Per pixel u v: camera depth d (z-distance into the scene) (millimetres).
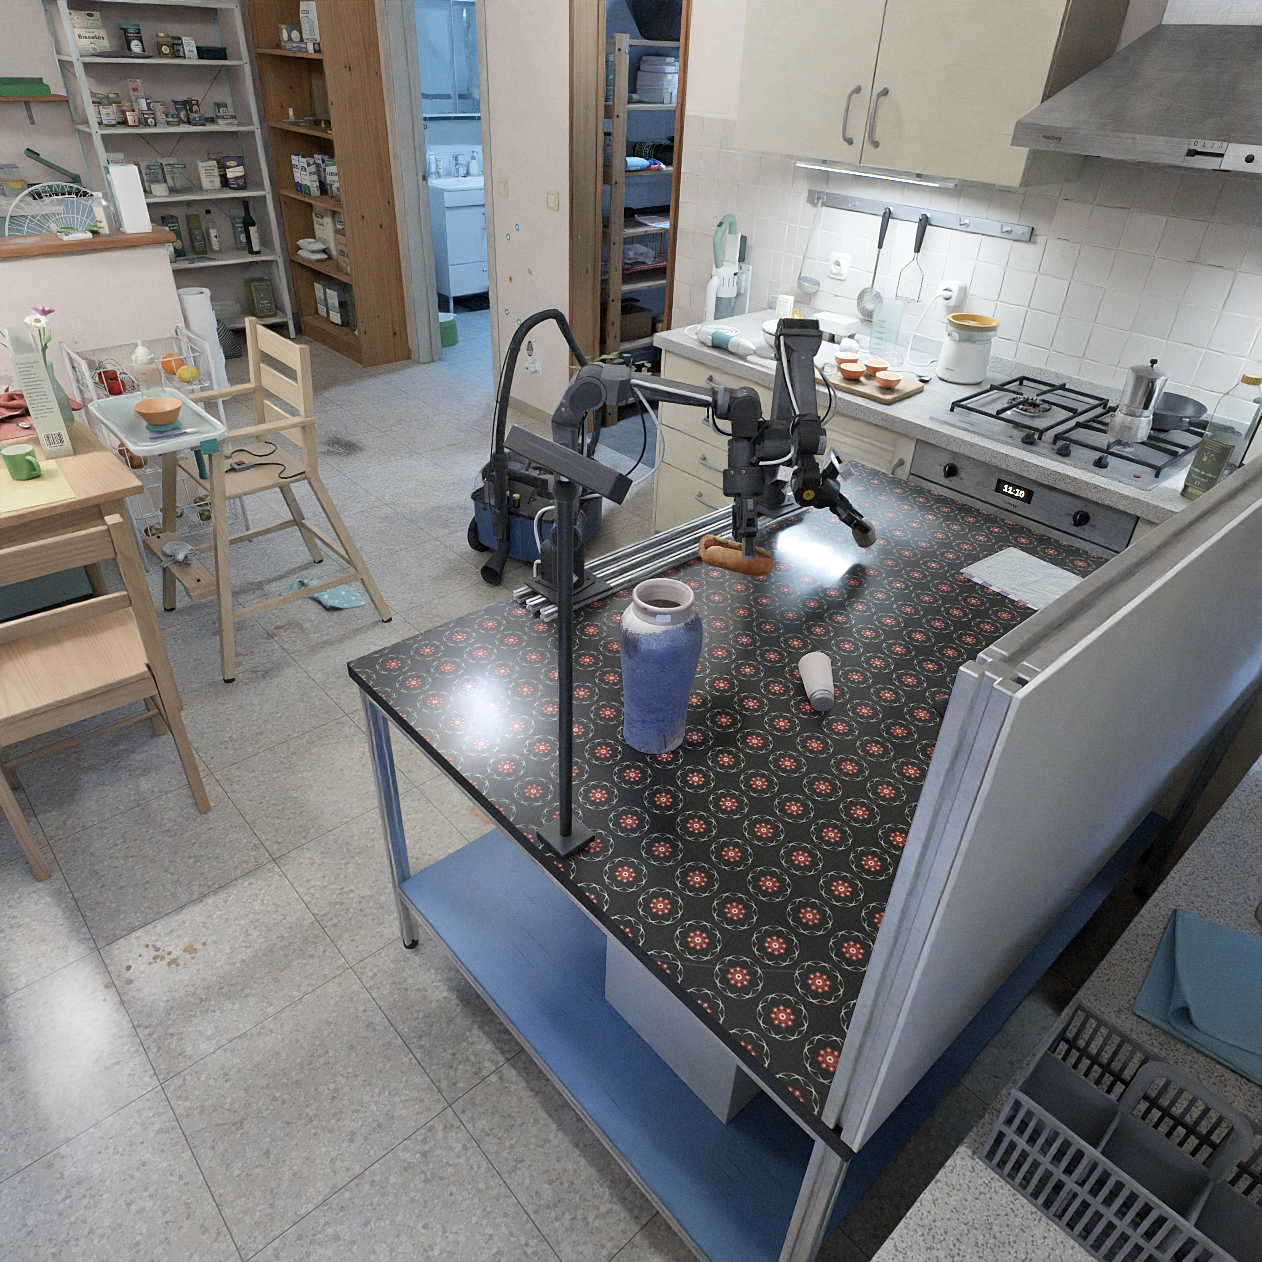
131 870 2138
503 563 3276
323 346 5685
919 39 2292
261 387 2867
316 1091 1713
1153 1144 719
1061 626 665
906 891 714
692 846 1238
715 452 3018
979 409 2374
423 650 1604
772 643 1667
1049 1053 767
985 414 2359
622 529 3727
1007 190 2574
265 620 3054
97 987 1877
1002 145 2232
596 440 3627
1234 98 1813
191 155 5264
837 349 2912
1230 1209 687
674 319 3737
